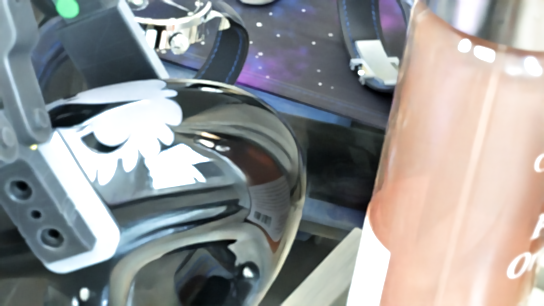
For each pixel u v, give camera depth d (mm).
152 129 416
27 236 394
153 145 414
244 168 423
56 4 449
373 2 627
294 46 623
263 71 602
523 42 360
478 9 359
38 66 510
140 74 456
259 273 450
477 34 362
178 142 416
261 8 647
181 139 417
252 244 439
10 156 363
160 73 458
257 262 446
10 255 413
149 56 455
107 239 399
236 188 422
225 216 425
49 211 388
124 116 417
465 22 363
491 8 358
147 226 417
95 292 430
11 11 374
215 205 421
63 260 399
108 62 456
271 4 651
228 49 554
